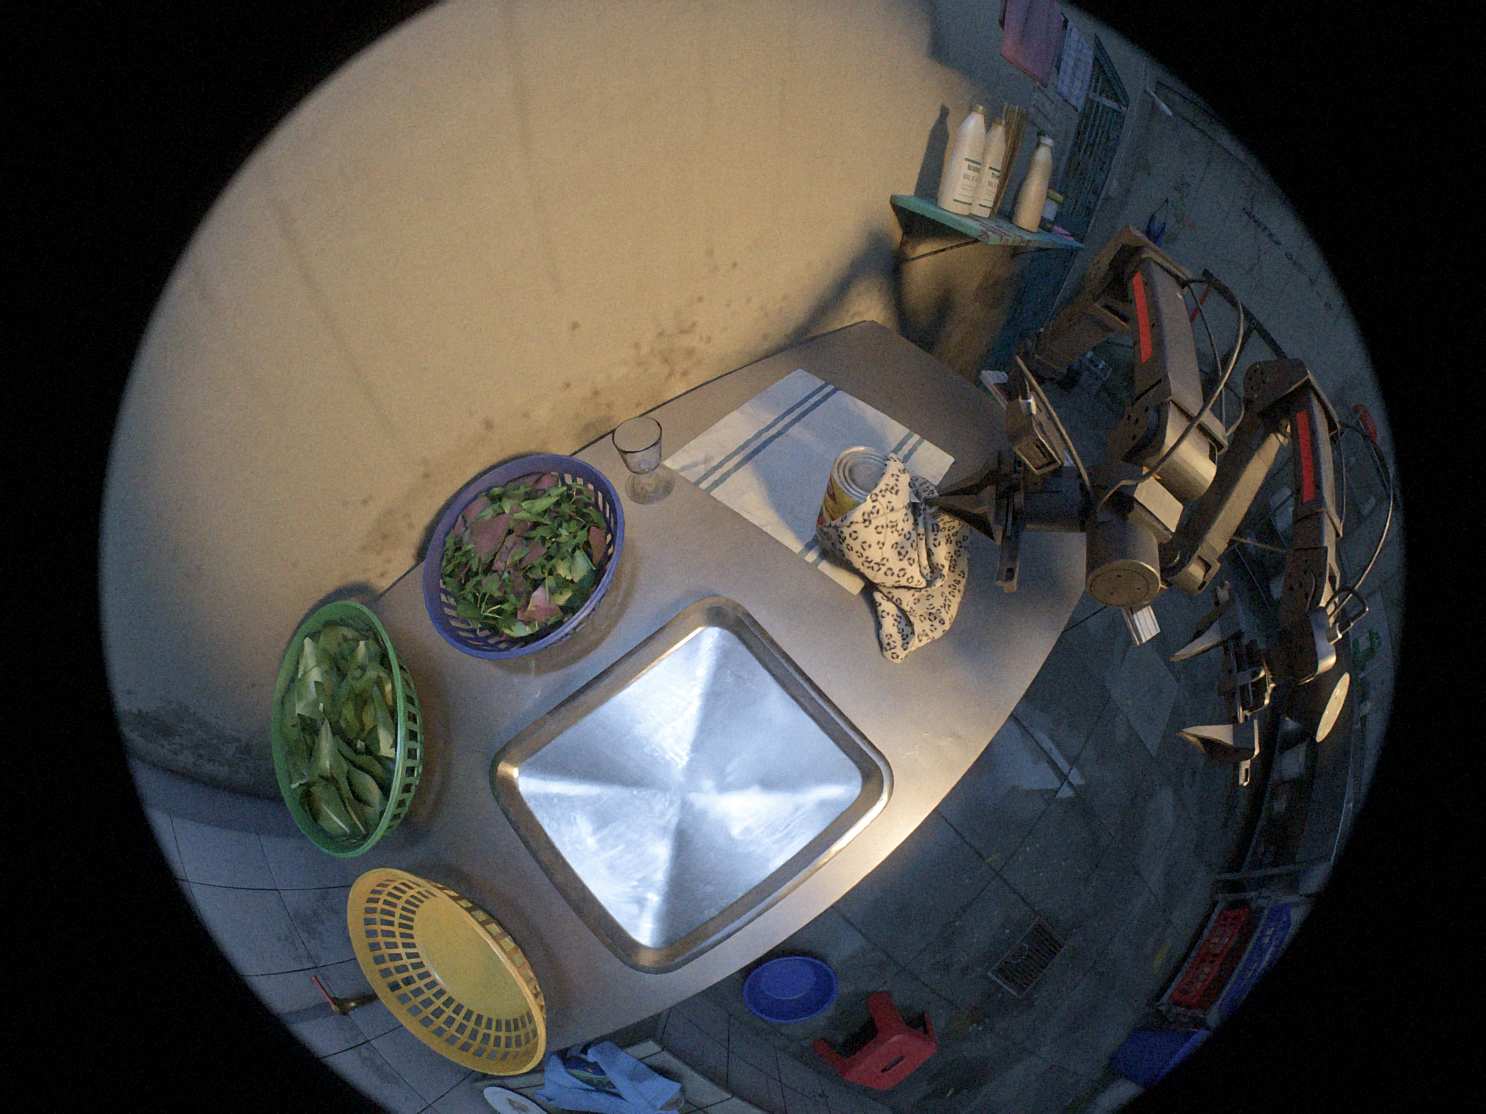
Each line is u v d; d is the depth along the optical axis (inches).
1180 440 5.86
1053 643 16.40
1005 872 33.93
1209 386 49.45
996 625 16.80
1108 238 51.20
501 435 17.08
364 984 9.42
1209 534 10.70
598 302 15.35
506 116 5.67
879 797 12.86
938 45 7.25
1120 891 29.25
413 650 15.10
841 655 16.08
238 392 4.91
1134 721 41.59
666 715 14.75
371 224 5.65
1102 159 24.31
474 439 16.05
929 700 15.26
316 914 11.16
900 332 33.95
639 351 19.18
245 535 7.90
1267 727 35.97
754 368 24.16
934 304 33.52
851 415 22.32
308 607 12.87
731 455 20.53
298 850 14.75
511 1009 7.75
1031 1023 20.65
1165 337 6.35
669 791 13.45
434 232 7.83
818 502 19.36
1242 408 5.97
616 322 16.87
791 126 11.85
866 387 23.80
